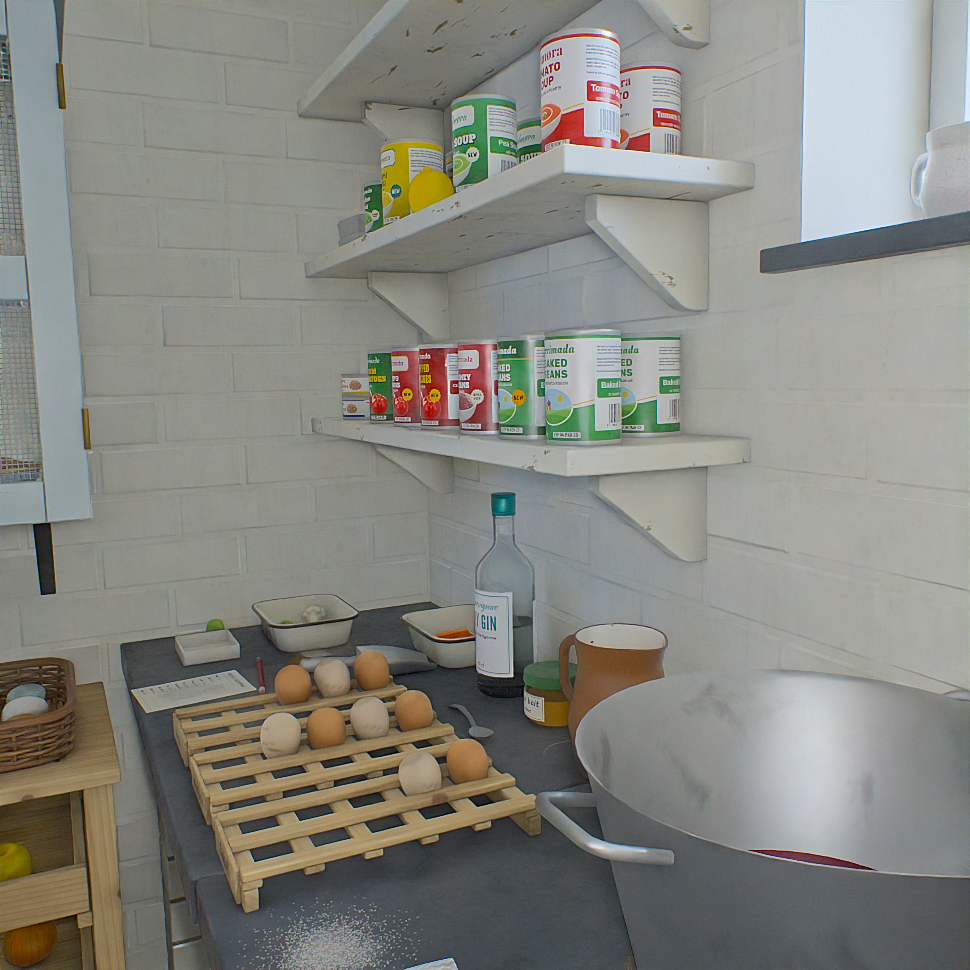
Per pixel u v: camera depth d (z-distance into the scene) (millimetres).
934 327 727
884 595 792
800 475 871
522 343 955
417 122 1523
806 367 852
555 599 1314
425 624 1484
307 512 1639
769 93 869
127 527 1509
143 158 1467
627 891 579
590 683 949
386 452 1556
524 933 707
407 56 1281
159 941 1600
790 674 758
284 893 770
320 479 1646
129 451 1500
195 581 1567
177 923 1499
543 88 858
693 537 991
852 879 463
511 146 1036
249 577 1607
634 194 911
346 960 679
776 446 895
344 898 760
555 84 842
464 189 990
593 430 870
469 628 1511
